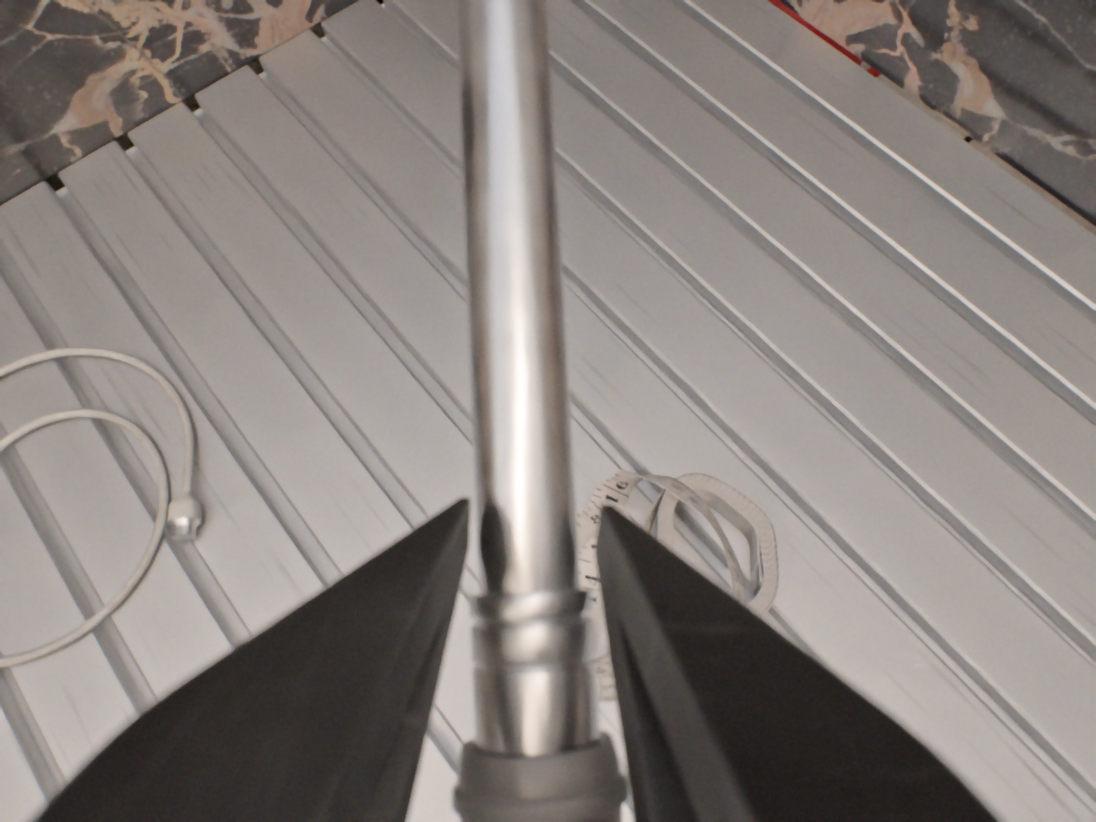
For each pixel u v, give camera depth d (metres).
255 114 0.539
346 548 0.412
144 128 0.538
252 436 0.441
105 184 0.520
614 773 0.114
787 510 0.410
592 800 0.108
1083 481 0.410
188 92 0.547
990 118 0.485
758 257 0.474
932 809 0.063
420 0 0.577
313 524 0.418
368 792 0.073
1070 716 0.365
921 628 0.395
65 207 0.523
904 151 0.502
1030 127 0.468
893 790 0.064
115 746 0.063
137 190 0.516
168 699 0.069
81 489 0.432
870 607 0.389
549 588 0.117
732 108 0.522
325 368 0.456
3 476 0.438
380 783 0.092
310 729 0.067
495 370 0.122
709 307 0.476
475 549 0.409
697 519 0.410
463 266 0.481
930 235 0.475
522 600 0.114
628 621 0.103
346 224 0.498
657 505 0.405
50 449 0.443
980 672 0.375
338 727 0.068
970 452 0.419
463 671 0.385
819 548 0.402
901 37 0.500
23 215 0.512
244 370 0.458
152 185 0.533
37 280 0.491
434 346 0.459
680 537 0.407
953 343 0.445
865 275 0.466
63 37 0.471
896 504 0.409
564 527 0.120
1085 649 0.386
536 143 0.129
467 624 0.394
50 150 0.514
